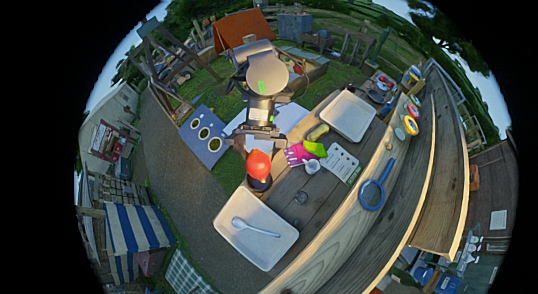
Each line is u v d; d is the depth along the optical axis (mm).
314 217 589
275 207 596
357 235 301
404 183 282
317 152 620
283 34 1917
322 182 623
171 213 1271
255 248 551
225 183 1377
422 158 247
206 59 1823
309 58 1484
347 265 268
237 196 571
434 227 196
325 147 659
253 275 1169
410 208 207
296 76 1357
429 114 275
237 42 1638
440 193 231
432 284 670
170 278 1015
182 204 1307
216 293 1064
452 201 168
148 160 1436
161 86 679
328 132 678
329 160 639
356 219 309
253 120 211
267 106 204
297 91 1640
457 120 191
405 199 242
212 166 1361
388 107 877
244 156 297
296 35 1827
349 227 305
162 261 1075
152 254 799
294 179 624
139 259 666
